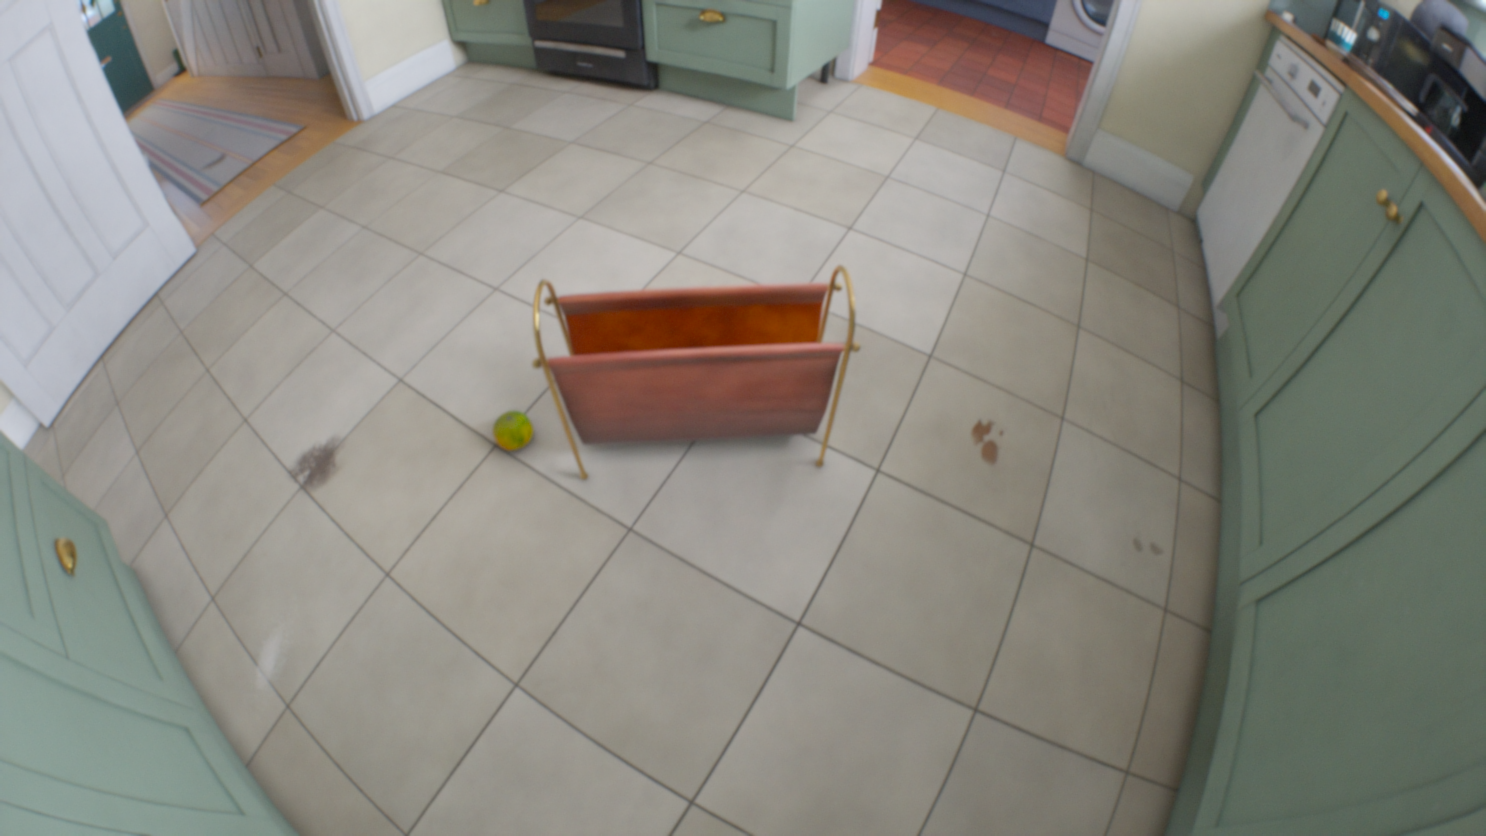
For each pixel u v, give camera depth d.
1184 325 1.320
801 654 0.861
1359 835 0.207
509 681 0.824
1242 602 0.697
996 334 1.271
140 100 3.784
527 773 0.738
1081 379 1.194
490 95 2.087
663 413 0.926
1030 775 0.719
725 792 0.733
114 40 3.006
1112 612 0.872
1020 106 2.100
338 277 1.409
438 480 1.038
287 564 0.913
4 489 0.413
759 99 1.860
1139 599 0.881
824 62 1.863
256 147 2.061
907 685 0.825
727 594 0.921
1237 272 1.116
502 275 1.382
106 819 0.228
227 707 0.726
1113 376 1.201
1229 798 0.479
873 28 2.093
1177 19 1.218
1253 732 0.513
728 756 0.766
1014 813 0.685
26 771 0.158
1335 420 0.599
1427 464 0.343
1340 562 0.486
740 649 0.867
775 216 1.517
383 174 1.741
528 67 2.250
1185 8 1.171
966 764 0.742
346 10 1.686
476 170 1.704
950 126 1.909
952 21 2.856
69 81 0.763
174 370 1.216
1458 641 0.200
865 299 1.328
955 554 0.956
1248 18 1.036
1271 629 0.592
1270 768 0.434
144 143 2.599
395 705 0.782
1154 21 1.277
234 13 2.471
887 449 1.088
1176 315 1.343
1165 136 1.542
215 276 1.464
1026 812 0.683
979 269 1.409
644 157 1.710
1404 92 0.556
